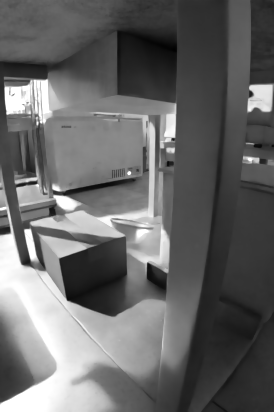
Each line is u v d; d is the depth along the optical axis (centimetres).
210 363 41.1
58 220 77.0
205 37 11.3
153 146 106.1
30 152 257.1
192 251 16.5
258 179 43.5
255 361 60.2
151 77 51.1
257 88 84.7
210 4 10.4
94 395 35.0
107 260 64.0
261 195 39.3
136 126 267.2
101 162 247.2
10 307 55.1
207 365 40.8
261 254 41.9
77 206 201.8
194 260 16.6
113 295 61.7
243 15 11.1
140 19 36.4
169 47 51.2
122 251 66.9
